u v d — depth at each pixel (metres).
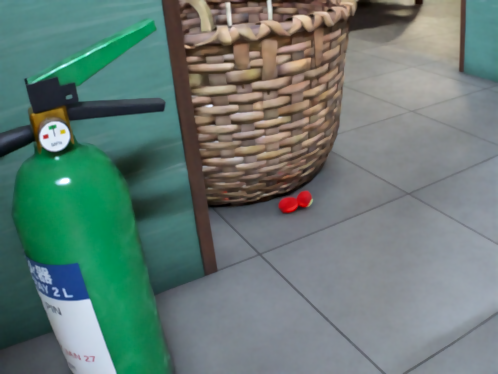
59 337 0.468
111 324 0.451
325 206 0.874
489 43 1.390
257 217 0.863
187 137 0.638
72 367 0.485
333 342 0.589
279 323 0.628
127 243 0.446
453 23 2.227
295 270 0.723
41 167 0.406
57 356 0.598
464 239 0.744
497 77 1.402
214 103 0.755
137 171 0.624
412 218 0.813
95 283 0.429
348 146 1.088
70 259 0.413
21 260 0.588
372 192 0.902
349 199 0.888
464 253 0.713
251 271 0.731
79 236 0.407
